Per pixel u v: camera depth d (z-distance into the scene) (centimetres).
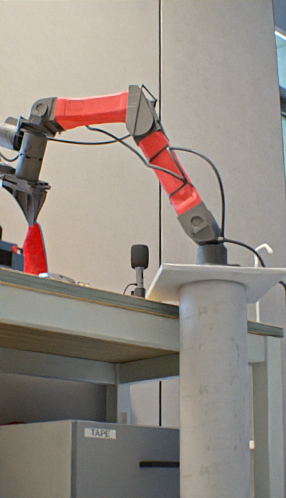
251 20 313.0
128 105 168.7
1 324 169.7
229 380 144.5
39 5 237.0
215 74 288.5
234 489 139.0
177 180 162.3
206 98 281.7
